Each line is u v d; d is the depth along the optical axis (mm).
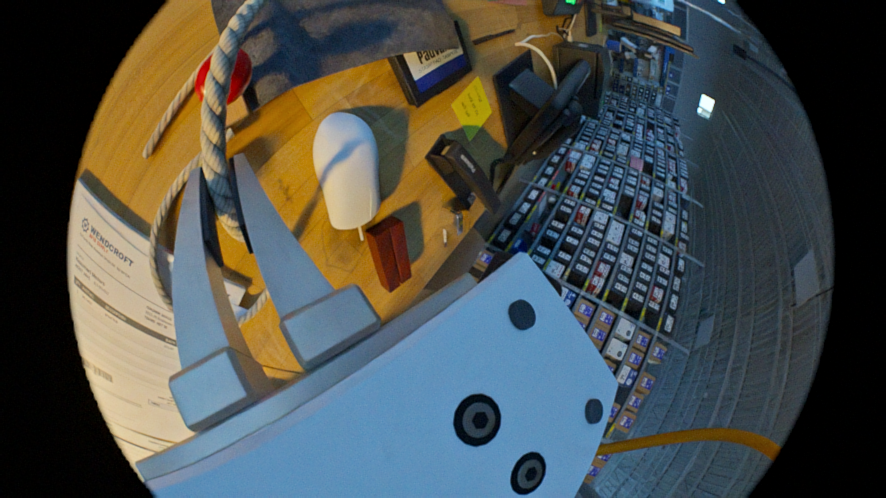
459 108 282
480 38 233
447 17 167
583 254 2241
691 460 1028
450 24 172
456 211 338
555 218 2726
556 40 384
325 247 226
